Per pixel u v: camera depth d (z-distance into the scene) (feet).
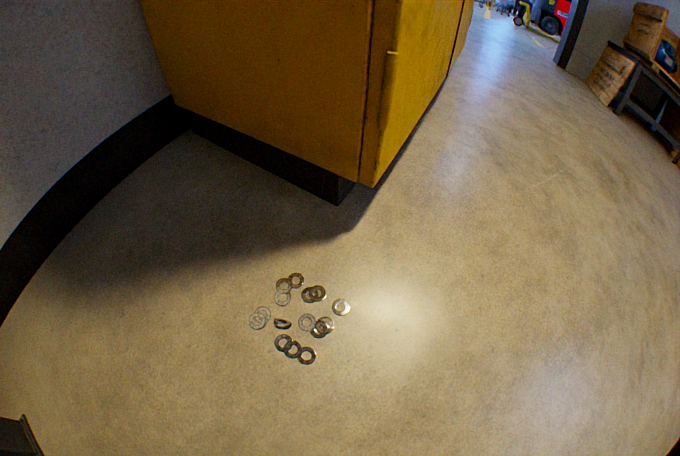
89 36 0.749
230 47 0.790
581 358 0.552
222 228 1.100
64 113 0.811
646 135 2.201
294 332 0.798
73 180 0.985
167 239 1.046
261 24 0.648
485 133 1.625
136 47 1.046
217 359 0.708
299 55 0.665
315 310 0.856
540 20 11.306
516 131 1.675
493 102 1.998
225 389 0.634
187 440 0.468
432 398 0.609
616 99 3.140
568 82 3.063
